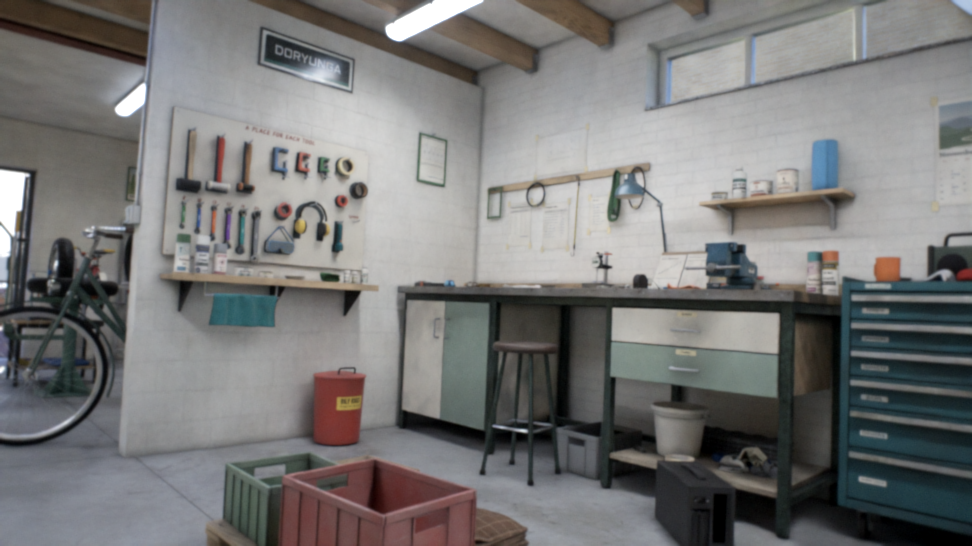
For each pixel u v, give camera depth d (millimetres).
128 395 2878
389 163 3929
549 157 3998
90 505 2195
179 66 3049
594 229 3695
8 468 2576
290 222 3436
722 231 3113
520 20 3730
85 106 5809
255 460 1866
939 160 2454
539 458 3248
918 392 2044
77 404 4108
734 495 2032
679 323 2517
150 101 2969
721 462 2567
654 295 2578
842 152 2726
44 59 4631
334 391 3300
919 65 2527
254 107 3317
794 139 2884
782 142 2924
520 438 3730
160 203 2984
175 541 1921
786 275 2868
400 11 3367
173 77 3029
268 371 3357
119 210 6978
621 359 2706
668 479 2233
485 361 3334
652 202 3421
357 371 3749
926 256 2467
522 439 3704
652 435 3131
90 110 5935
